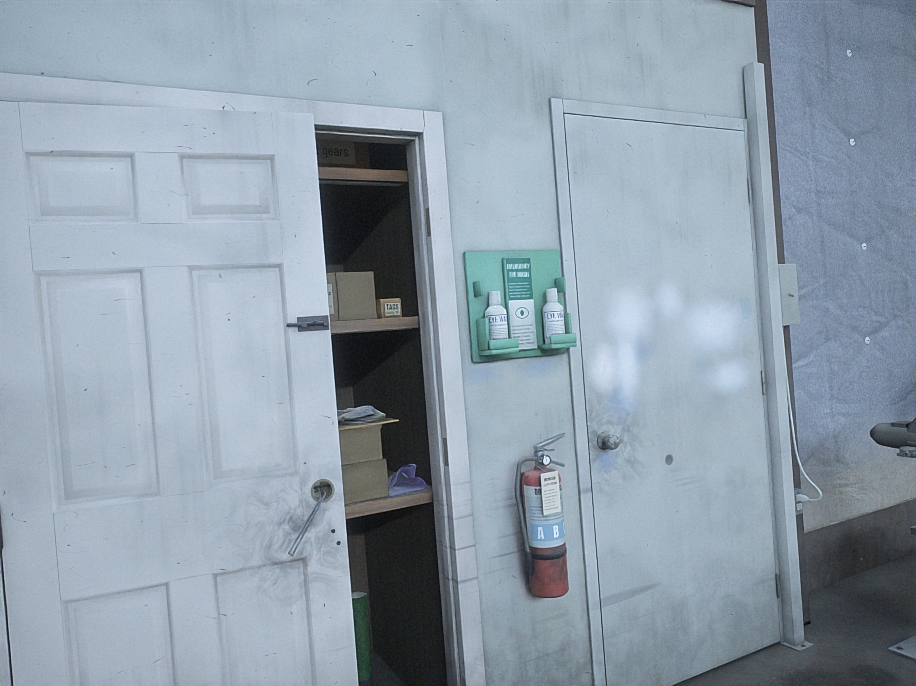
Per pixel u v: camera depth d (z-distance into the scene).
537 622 2.323
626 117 2.543
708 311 2.712
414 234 2.274
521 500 2.305
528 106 2.357
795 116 3.437
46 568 1.654
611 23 2.536
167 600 1.756
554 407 2.376
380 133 2.134
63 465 1.680
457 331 2.195
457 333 2.195
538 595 2.202
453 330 2.189
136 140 1.738
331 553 1.893
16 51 1.672
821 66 3.542
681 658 2.602
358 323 2.214
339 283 2.231
